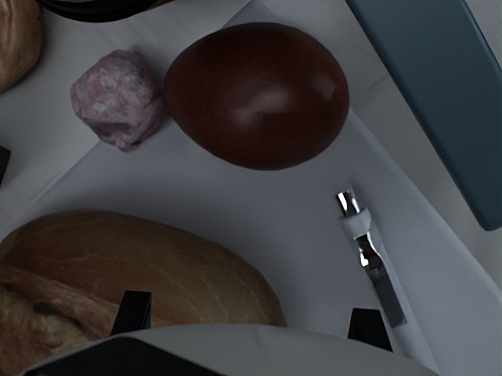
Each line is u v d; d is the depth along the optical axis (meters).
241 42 0.235
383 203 0.292
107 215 0.275
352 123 0.285
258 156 0.241
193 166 0.302
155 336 0.069
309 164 0.293
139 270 0.250
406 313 0.292
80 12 0.190
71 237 0.261
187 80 0.244
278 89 0.227
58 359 0.065
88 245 0.256
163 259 0.256
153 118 0.272
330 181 0.294
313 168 0.293
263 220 0.304
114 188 0.312
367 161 0.288
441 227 0.291
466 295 0.297
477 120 0.188
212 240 0.311
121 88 0.265
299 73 0.229
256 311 0.270
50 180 0.317
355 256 0.301
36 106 0.308
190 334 0.068
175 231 0.273
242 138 0.236
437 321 0.303
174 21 0.286
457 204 0.287
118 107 0.266
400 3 0.176
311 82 0.230
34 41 0.280
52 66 0.301
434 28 0.178
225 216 0.306
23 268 0.255
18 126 0.312
